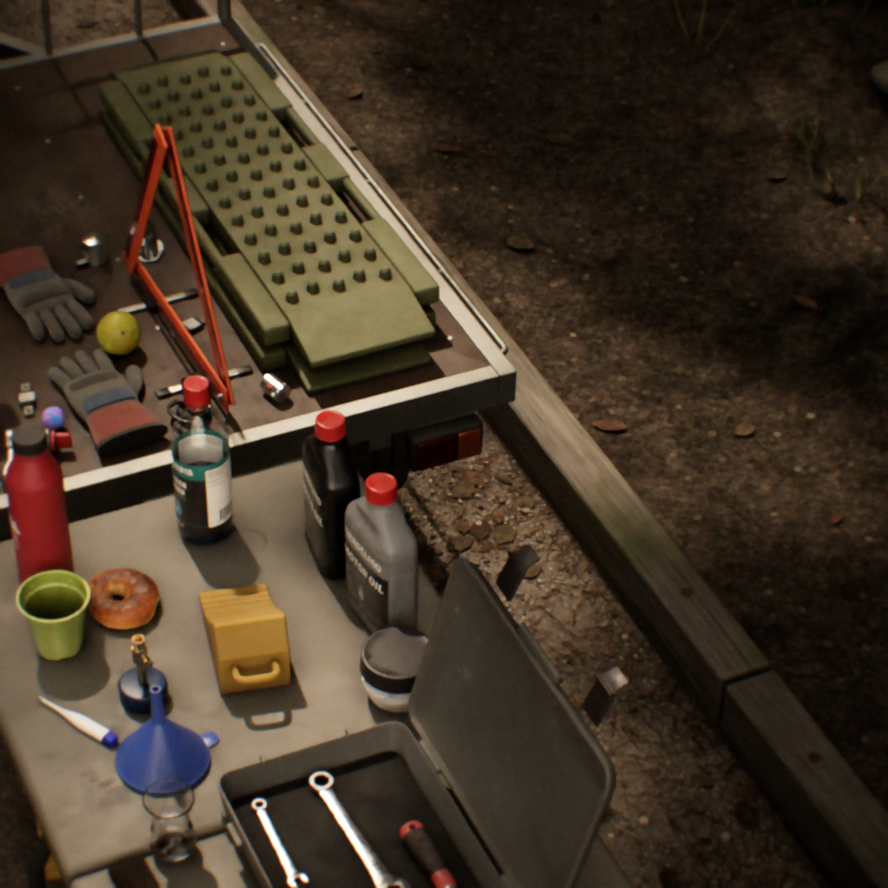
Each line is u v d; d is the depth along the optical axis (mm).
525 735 2412
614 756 3692
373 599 2790
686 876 3489
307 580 2913
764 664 3710
